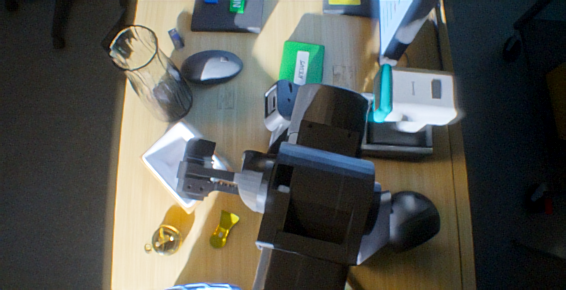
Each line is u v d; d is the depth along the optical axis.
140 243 0.618
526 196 1.596
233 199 0.643
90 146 1.578
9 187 1.517
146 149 0.656
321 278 0.216
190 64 0.661
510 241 1.556
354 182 0.230
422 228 0.546
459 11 1.818
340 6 0.727
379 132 0.642
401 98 0.491
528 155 1.653
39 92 1.626
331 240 0.235
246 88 0.691
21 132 1.578
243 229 0.632
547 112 1.470
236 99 0.685
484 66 1.750
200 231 0.628
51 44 1.685
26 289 1.422
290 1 0.739
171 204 0.636
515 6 1.846
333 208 0.226
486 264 1.529
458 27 1.795
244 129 0.673
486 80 1.733
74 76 1.651
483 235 1.558
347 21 0.733
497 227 1.569
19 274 1.434
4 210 1.493
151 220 0.628
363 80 0.705
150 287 0.602
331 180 0.229
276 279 0.215
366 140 0.640
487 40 1.786
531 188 1.563
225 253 0.621
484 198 1.597
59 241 1.476
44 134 1.580
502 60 1.764
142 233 0.622
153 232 0.611
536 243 1.558
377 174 0.664
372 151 0.627
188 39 0.710
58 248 1.469
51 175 1.539
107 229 1.499
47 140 1.575
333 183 0.229
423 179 0.665
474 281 0.625
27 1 1.737
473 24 1.804
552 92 1.468
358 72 0.708
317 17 0.732
